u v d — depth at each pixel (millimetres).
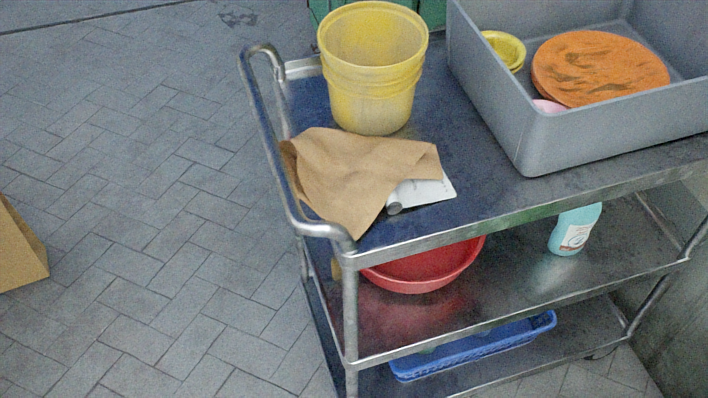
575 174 965
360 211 907
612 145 955
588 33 1132
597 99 1045
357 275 896
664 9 1107
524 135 903
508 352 1526
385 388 1470
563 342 1542
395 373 1389
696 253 1359
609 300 1601
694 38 1058
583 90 1060
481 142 1011
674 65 1111
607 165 976
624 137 946
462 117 1048
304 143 966
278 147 889
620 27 1198
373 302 1221
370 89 925
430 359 1513
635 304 1625
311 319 1590
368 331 1181
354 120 991
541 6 1127
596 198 937
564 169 972
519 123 907
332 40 991
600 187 919
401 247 865
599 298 1620
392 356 1147
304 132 998
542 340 1546
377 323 1192
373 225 905
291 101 1077
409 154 959
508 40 1092
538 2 1118
